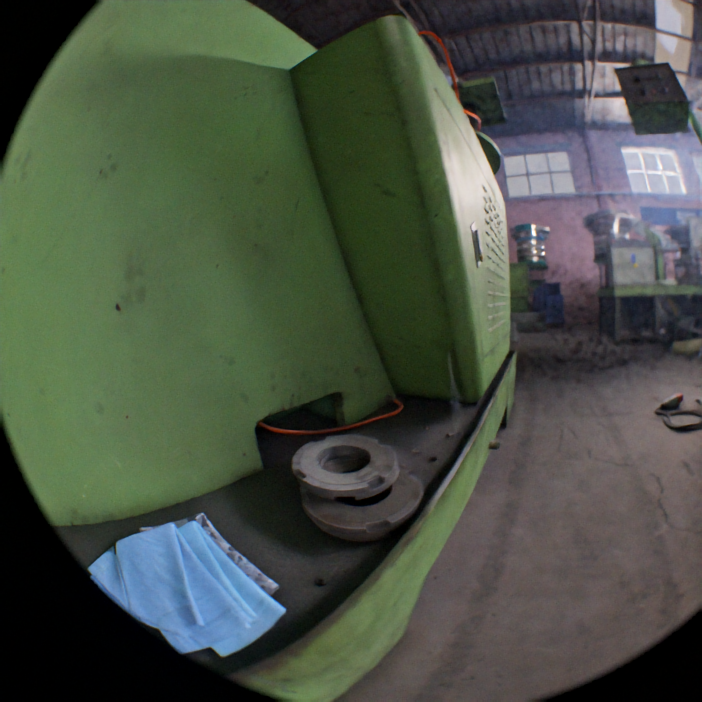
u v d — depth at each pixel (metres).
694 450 0.436
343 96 0.394
